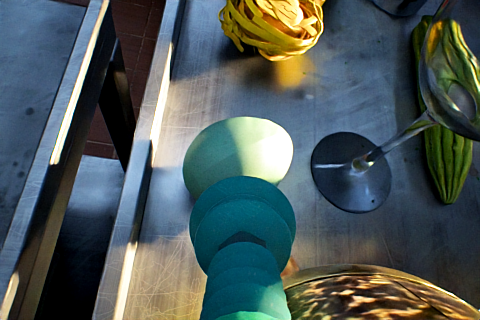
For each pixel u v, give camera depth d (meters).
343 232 0.249
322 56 0.310
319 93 0.293
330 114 0.287
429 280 0.249
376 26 0.341
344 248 0.245
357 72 0.312
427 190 0.279
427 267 0.253
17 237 0.176
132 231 0.191
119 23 1.299
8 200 0.201
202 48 0.285
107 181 0.552
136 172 0.203
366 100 0.301
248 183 0.098
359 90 0.304
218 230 0.086
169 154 0.244
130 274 0.207
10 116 0.220
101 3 0.243
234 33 0.280
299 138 0.272
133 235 0.194
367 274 0.154
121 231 0.189
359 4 0.348
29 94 0.229
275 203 0.098
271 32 0.256
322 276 0.154
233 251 0.072
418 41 0.318
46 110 0.227
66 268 0.493
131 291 0.205
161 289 0.209
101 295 0.175
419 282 0.153
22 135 0.217
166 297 0.208
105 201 0.540
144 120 0.217
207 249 0.088
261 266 0.066
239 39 0.297
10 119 0.220
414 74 0.326
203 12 0.300
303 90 0.291
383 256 0.249
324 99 0.292
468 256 0.263
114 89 0.325
